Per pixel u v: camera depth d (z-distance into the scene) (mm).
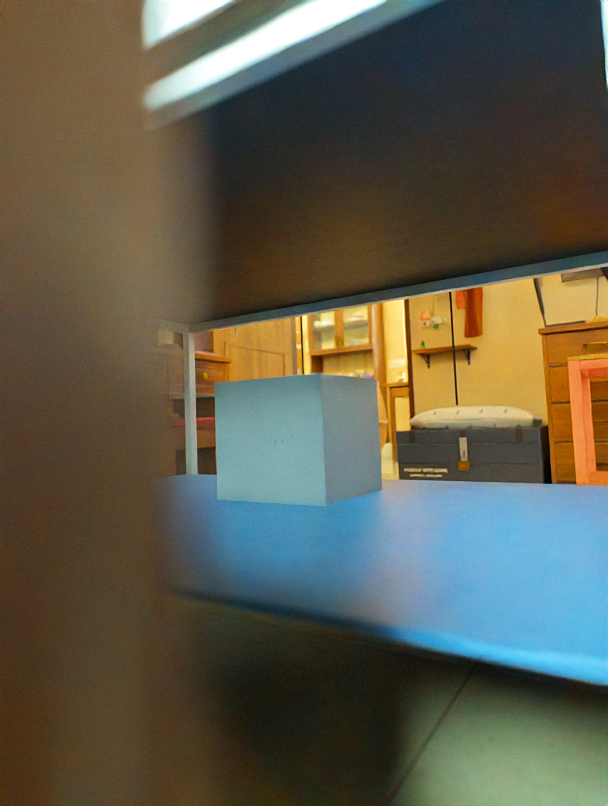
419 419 2867
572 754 640
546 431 2749
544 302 2950
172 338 78
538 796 572
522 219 1074
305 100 649
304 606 517
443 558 674
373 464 1331
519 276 1409
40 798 57
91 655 64
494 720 717
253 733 707
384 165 823
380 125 710
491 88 639
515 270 1415
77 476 63
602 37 560
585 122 723
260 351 3465
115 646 66
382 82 620
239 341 3275
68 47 66
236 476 1254
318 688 821
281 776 619
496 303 3084
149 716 69
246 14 522
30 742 56
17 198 59
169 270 78
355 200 950
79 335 65
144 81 77
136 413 71
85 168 68
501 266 1408
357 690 810
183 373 79
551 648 405
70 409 63
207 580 616
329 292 1619
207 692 821
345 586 574
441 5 507
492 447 2623
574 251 1301
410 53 573
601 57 591
